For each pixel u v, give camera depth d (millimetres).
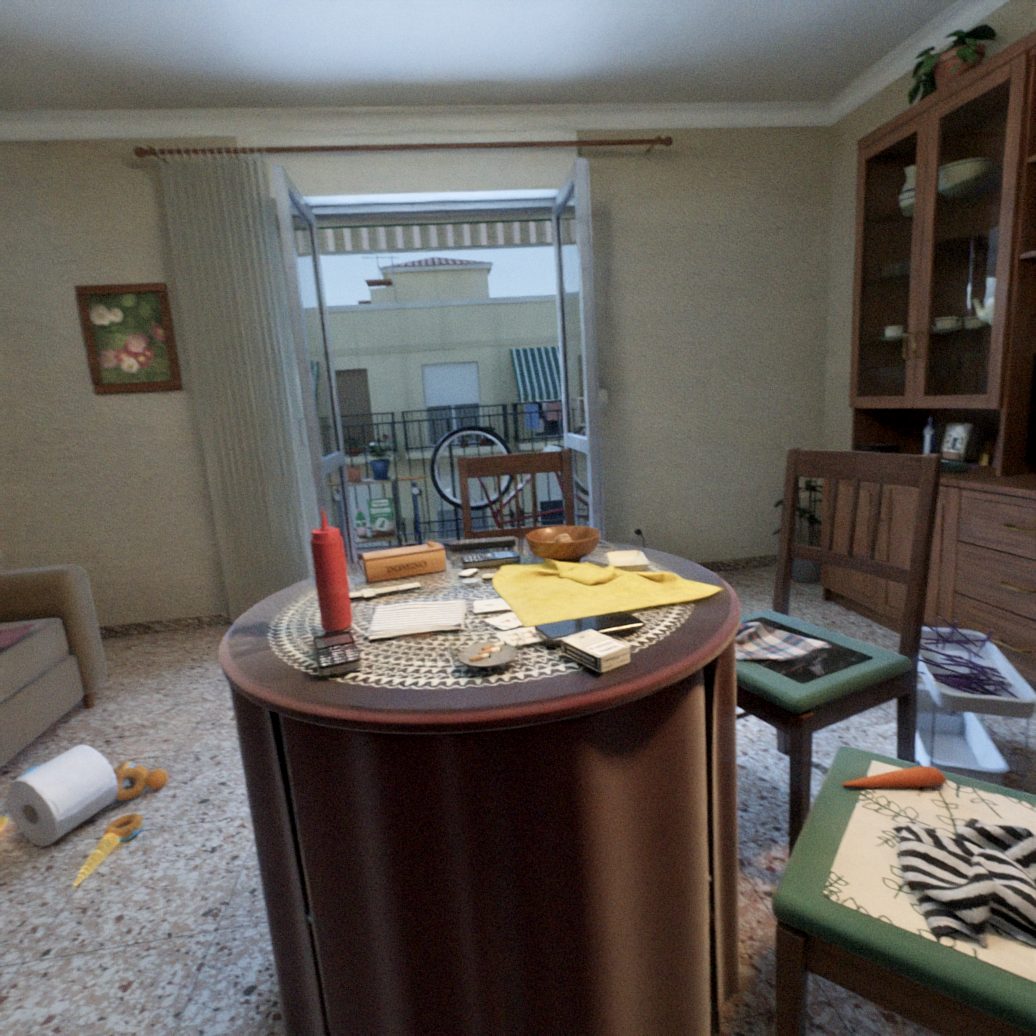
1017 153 2013
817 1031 1057
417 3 2213
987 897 699
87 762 1747
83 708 2487
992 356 2170
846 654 1438
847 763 1034
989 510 2089
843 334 3402
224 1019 1153
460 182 3017
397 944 820
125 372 3070
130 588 3273
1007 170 2052
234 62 2497
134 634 3309
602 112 3129
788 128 3309
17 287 2955
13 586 2284
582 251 2655
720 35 2551
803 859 834
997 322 2139
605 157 3210
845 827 888
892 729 1938
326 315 3135
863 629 2718
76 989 1237
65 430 3094
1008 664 1562
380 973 863
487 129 3103
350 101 2878
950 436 2618
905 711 1452
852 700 1343
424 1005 835
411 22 2320
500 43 2497
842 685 1307
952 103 2234
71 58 2393
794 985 775
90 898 1475
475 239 4648
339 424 3228
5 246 2918
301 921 965
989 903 699
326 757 826
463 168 3007
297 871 918
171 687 2626
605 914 829
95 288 2975
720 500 3637
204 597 3333
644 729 844
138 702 2505
